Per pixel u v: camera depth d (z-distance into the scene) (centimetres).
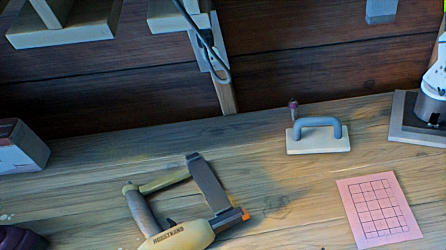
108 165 69.3
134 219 61.5
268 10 68.2
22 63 67.2
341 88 88.2
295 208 62.4
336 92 89.0
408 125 71.1
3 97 72.1
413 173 66.9
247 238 58.9
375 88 90.5
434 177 66.3
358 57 81.5
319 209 62.2
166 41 69.3
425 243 57.8
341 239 58.5
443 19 77.0
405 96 76.7
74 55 67.9
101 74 72.3
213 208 58.0
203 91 80.7
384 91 92.0
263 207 62.7
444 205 62.4
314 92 87.5
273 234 59.3
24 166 66.9
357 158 69.5
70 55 67.8
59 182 66.8
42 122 79.0
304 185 65.5
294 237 58.9
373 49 80.4
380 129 74.4
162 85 77.2
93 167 69.0
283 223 60.6
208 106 84.5
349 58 81.2
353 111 78.0
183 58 73.0
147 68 73.3
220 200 59.0
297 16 70.4
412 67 87.2
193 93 80.6
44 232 60.2
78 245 58.5
